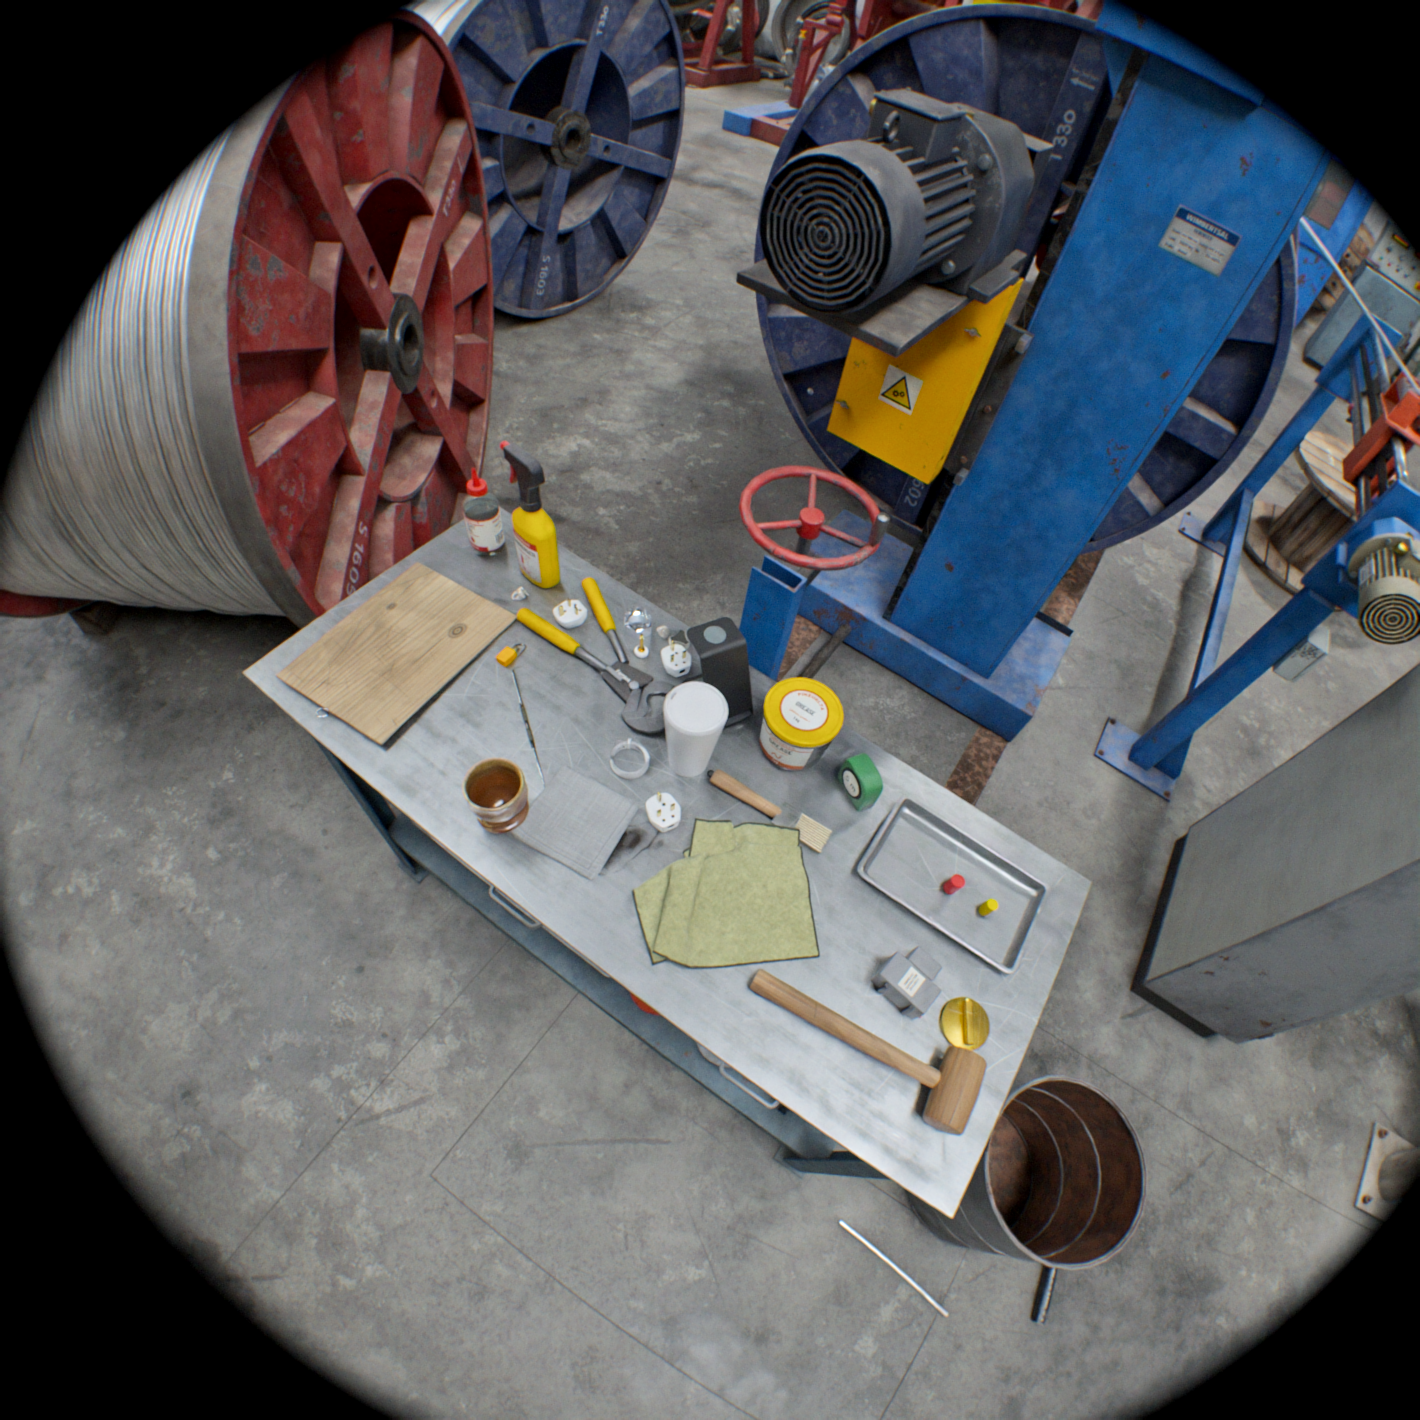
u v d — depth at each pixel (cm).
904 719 228.4
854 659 239.1
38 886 150.0
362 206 163.7
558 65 281.2
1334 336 473.7
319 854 171.7
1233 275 116.9
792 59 731.2
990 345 141.5
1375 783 135.5
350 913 165.3
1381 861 120.5
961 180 93.9
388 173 138.8
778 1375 127.9
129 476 113.2
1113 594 283.6
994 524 183.3
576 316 334.0
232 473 108.4
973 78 149.9
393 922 166.3
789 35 723.5
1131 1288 145.6
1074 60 135.2
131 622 197.7
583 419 287.6
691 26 777.9
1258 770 243.9
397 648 109.9
